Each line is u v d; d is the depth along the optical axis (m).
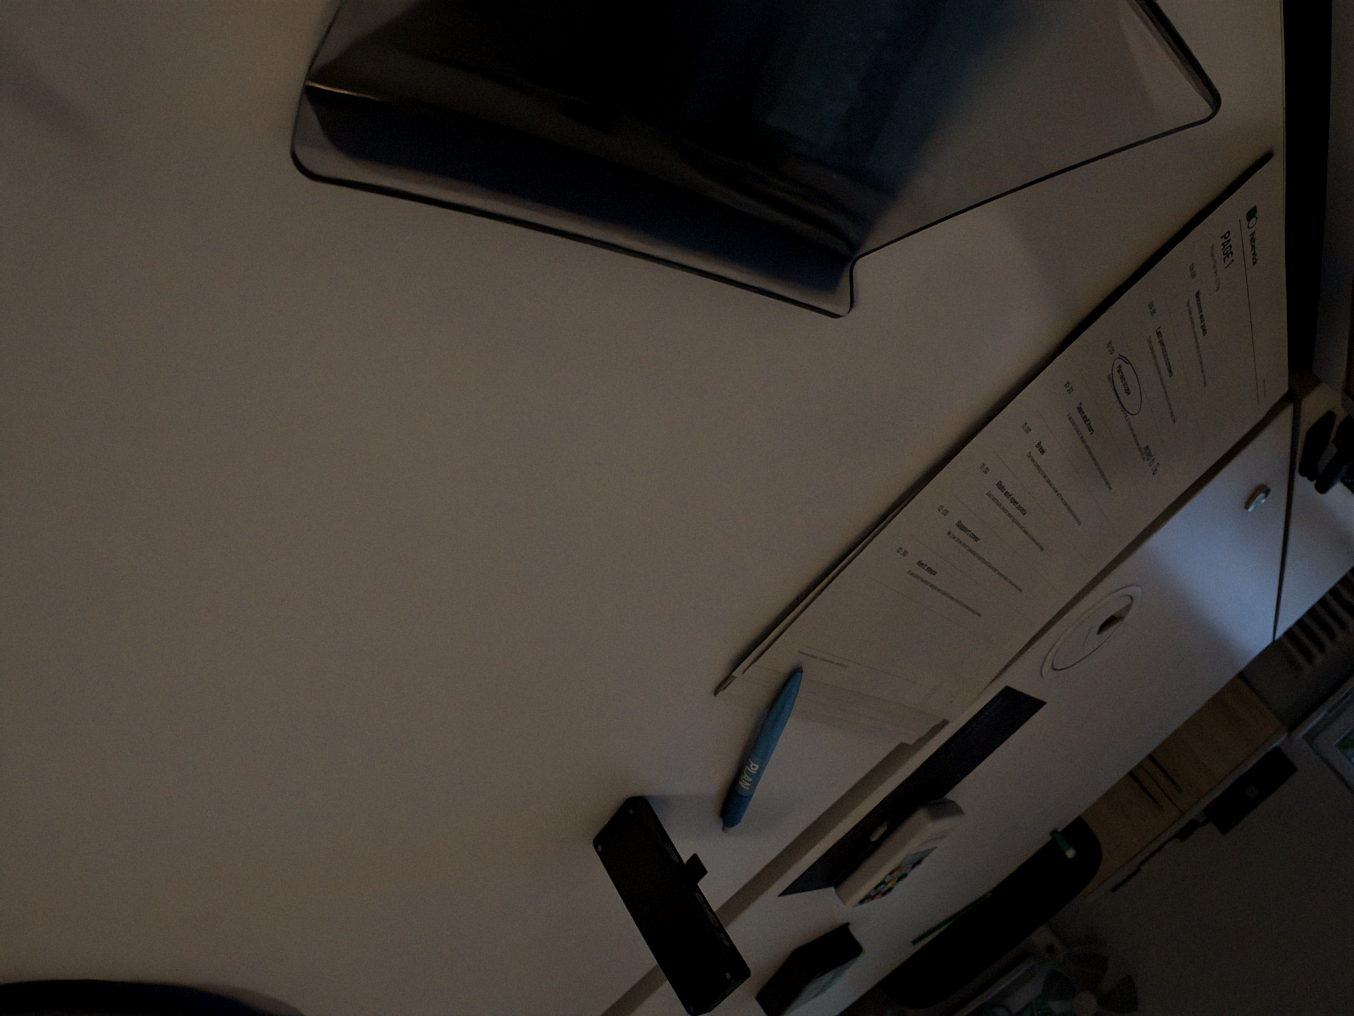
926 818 0.596
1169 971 2.975
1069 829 1.318
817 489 0.278
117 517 0.121
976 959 1.387
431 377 0.155
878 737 0.495
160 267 0.098
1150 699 0.920
